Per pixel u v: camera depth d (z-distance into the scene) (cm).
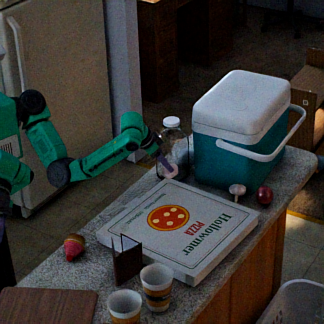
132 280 198.1
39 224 372.3
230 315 249.1
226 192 233.9
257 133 219.6
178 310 187.1
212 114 222.0
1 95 219.0
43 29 336.8
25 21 324.1
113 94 405.2
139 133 207.8
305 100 380.5
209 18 518.7
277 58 546.9
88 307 188.1
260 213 223.2
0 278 264.5
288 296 288.4
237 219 213.7
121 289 195.0
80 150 391.4
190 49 541.1
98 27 374.6
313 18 621.3
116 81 399.0
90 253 209.0
